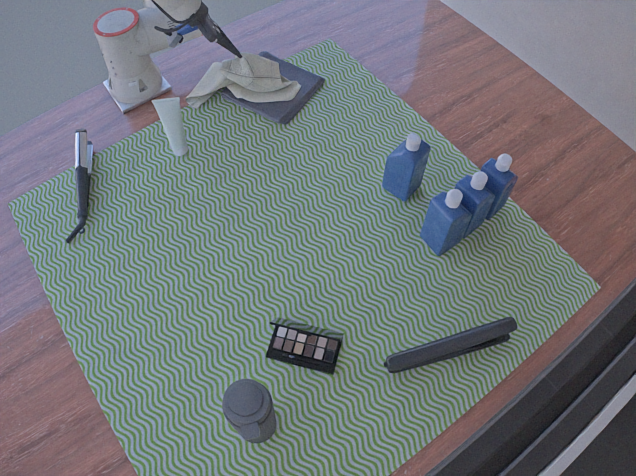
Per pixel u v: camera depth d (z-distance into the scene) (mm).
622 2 2027
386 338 1026
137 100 1346
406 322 1043
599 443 584
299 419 943
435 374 986
